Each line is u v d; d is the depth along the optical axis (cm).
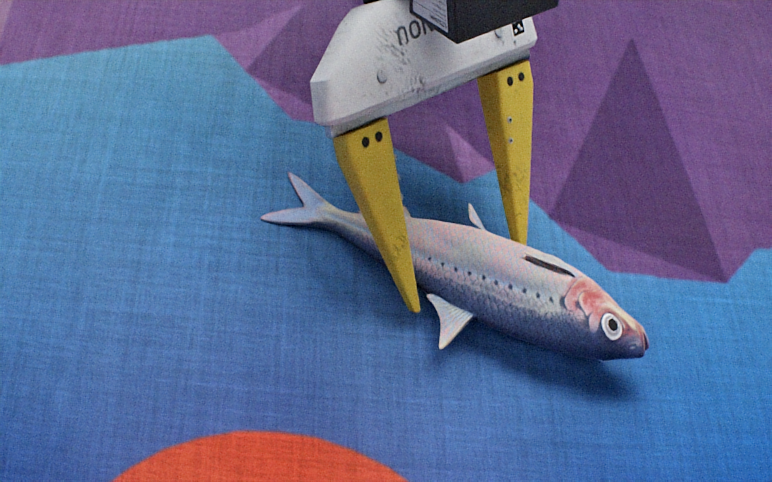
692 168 67.6
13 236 55.4
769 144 70.6
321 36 69.6
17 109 61.4
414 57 52.4
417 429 52.2
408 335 55.7
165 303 54.4
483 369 55.1
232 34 68.4
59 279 54.2
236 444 50.0
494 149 58.0
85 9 68.0
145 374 51.6
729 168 68.2
